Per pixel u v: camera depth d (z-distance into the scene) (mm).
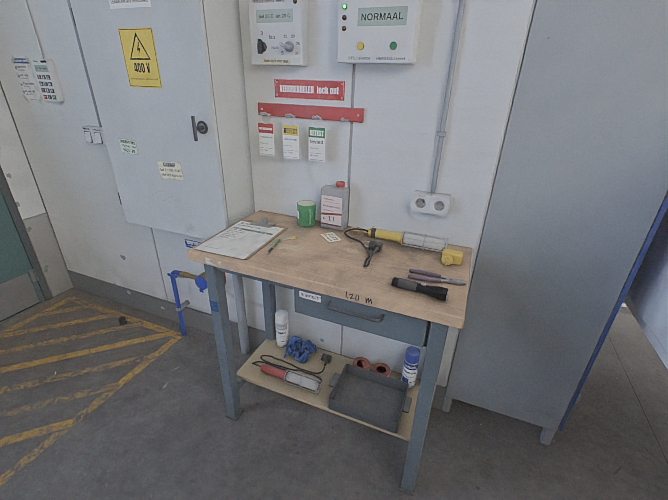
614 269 1187
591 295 1248
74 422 1619
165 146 1441
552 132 1099
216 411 1691
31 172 2235
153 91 1352
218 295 1344
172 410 1690
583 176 1114
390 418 1450
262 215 1587
